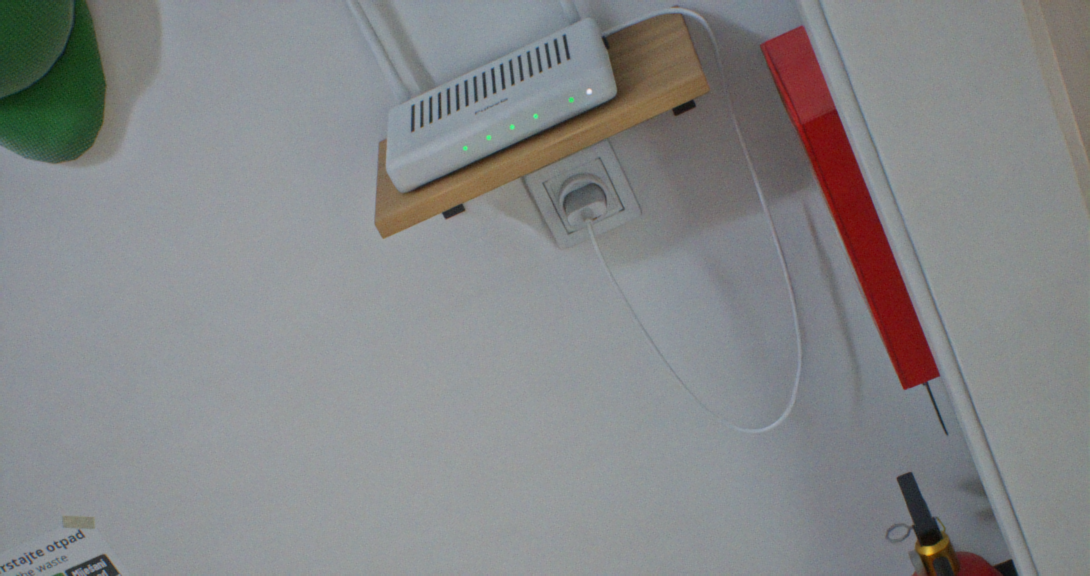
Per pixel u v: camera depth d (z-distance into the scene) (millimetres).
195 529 1700
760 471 1709
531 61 1400
